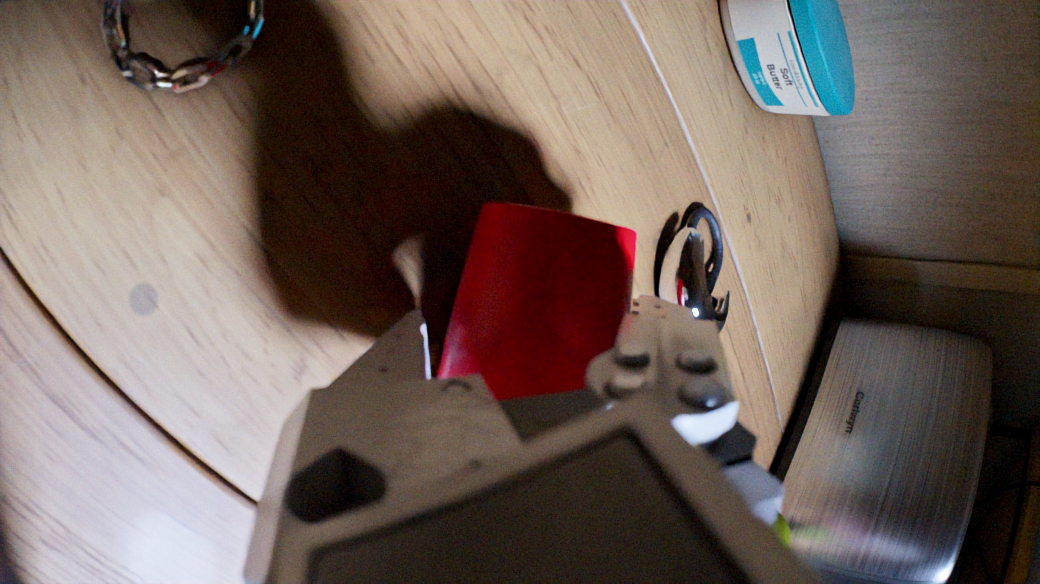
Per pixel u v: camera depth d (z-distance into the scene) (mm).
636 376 64
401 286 137
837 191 426
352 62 120
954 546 211
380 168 129
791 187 334
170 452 96
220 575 103
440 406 67
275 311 114
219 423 105
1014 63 197
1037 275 279
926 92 285
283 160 112
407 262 137
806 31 209
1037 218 255
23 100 64
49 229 74
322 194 120
